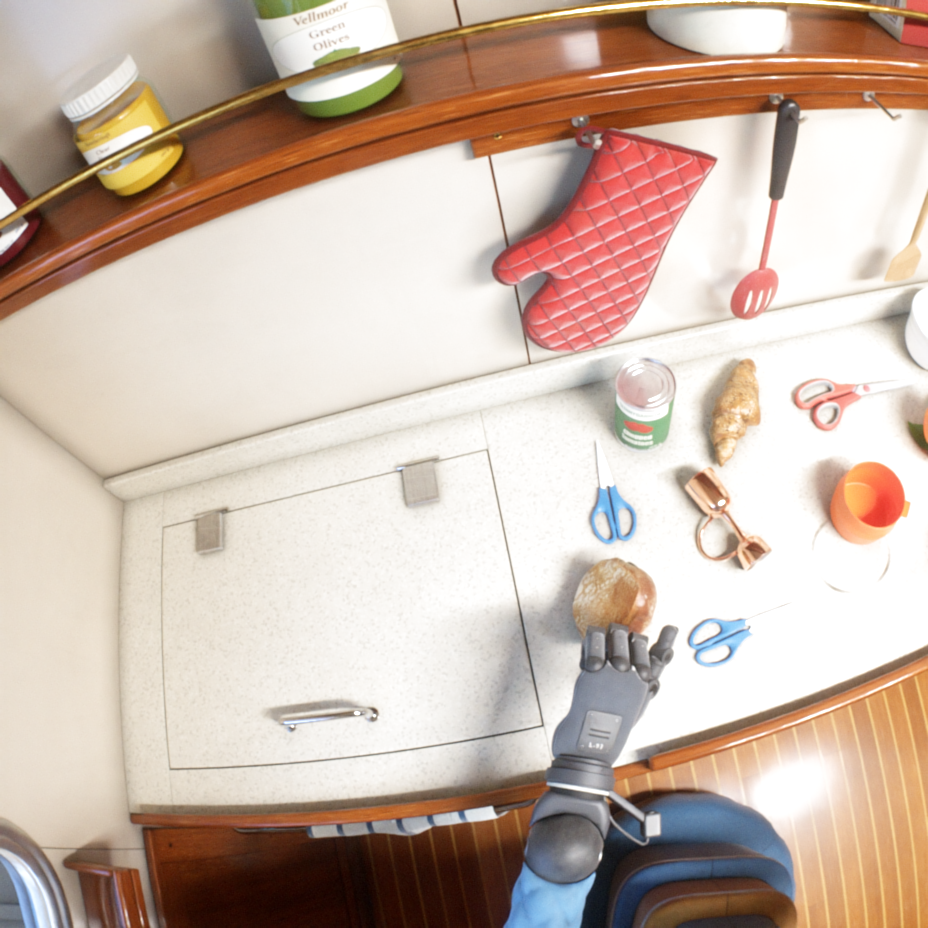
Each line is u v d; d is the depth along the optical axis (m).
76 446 0.806
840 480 0.716
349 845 1.369
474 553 0.802
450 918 1.309
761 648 0.683
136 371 0.706
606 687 0.545
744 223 0.670
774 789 1.322
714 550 0.748
